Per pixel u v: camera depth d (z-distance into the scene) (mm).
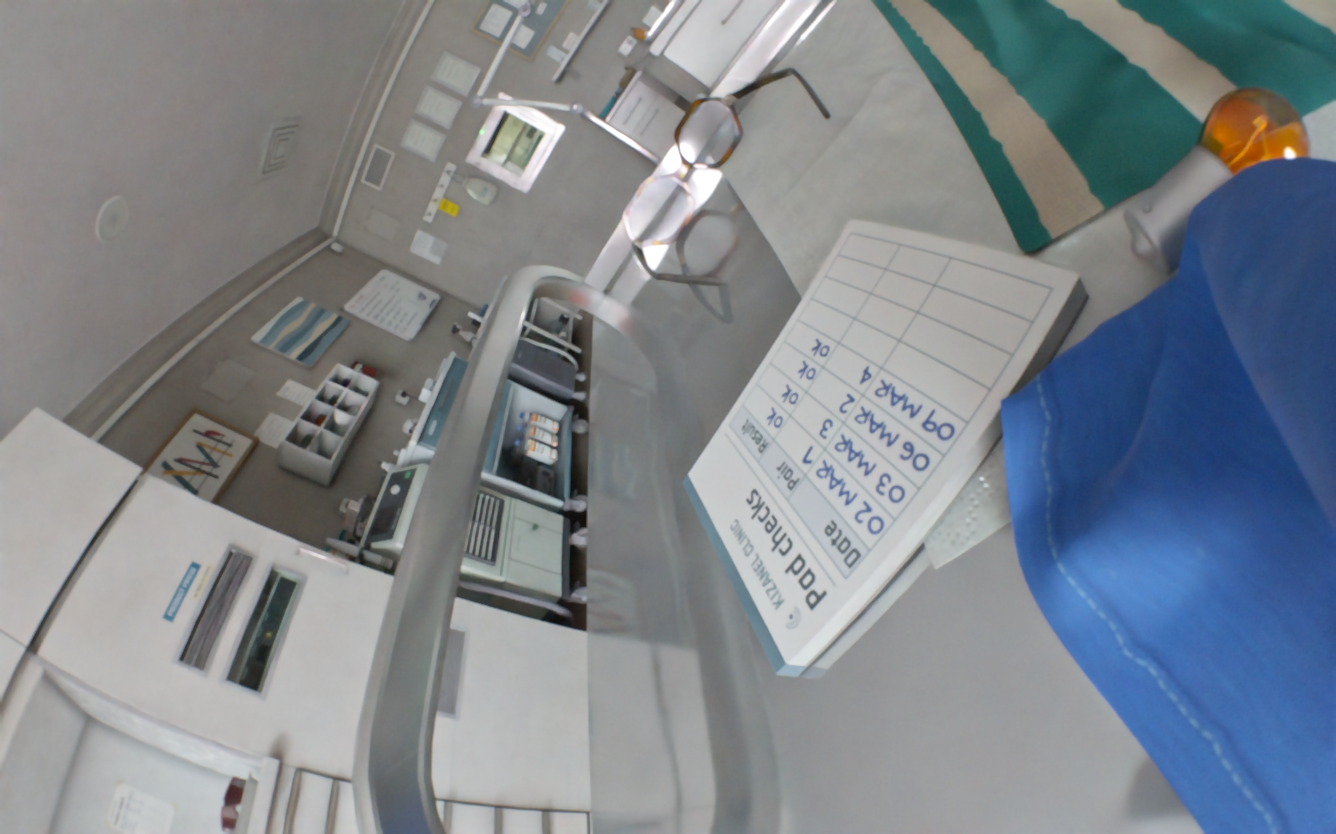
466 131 3001
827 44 236
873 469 103
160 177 1158
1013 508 75
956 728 70
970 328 91
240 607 916
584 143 3211
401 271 3612
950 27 134
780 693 110
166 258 1451
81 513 689
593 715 178
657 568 183
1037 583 67
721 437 164
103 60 569
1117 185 67
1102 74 73
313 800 729
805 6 277
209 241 1763
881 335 115
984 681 70
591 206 3541
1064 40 85
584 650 1547
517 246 3662
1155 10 55
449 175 3156
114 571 701
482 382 252
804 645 100
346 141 2775
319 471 1865
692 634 149
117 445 1252
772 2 1121
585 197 3487
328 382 2129
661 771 131
